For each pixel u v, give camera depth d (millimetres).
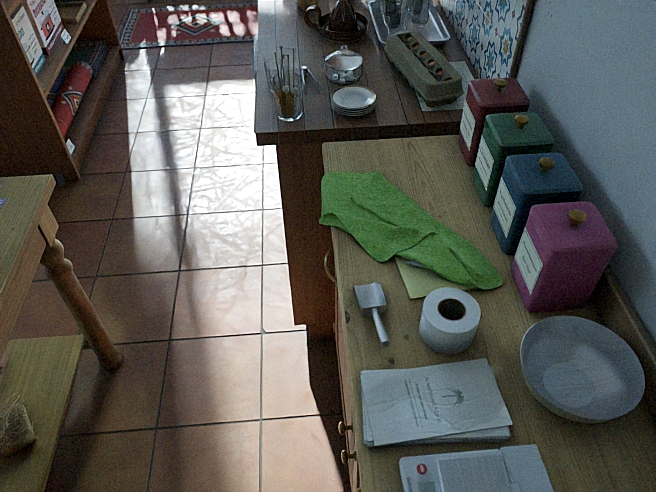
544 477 711
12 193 1343
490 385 814
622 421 789
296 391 1818
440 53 1560
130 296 2107
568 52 996
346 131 1319
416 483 713
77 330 2000
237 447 1688
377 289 953
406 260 1005
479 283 960
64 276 1530
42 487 1458
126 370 1881
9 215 1288
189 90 3154
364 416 787
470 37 1506
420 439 762
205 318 2030
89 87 2999
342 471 1633
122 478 1627
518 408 805
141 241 2312
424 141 1268
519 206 930
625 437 772
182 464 1654
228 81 3218
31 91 2254
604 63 884
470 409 788
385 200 1117
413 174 1185
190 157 2713
